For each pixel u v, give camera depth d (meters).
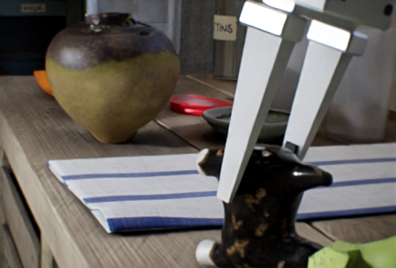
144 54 0.688
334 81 0.424
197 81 1.187
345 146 0.750
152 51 0.695
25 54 2.415
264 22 0.375
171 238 0.489
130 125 0.718
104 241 0.480
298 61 1.248
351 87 1.034
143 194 0.568
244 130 0.393
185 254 0.463
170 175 0.625
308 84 0.429
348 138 0.809
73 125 0.824
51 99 0.976
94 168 0.633
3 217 1.139
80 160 0.657
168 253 0.463
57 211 0.535
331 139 0.816
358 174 0.650
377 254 0.299
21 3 2.369
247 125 0.391
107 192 0.566
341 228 0.521
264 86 0.383
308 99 0.429
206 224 0.508
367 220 0.540
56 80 0.700
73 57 0.685
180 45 2.317
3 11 2.357
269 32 0.374
